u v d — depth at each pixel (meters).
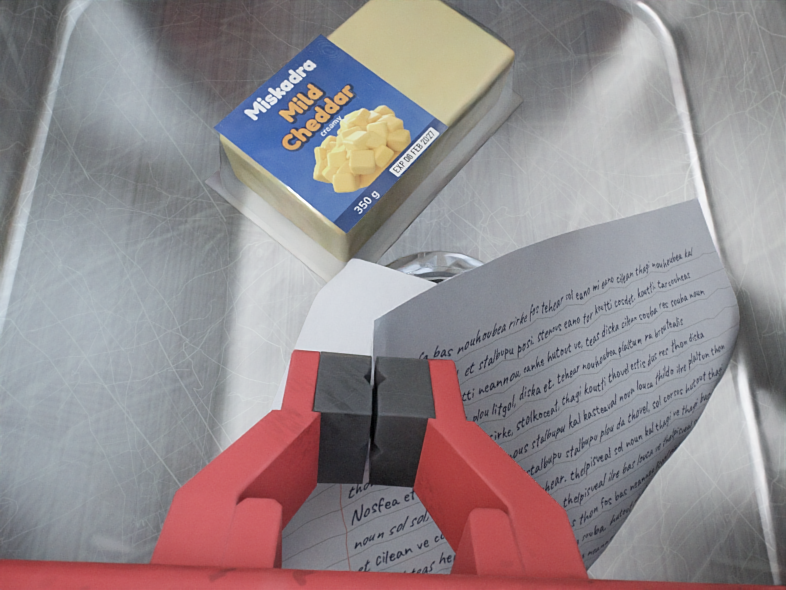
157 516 0.218
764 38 0.247
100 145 0.269
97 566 0.053
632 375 0.198
